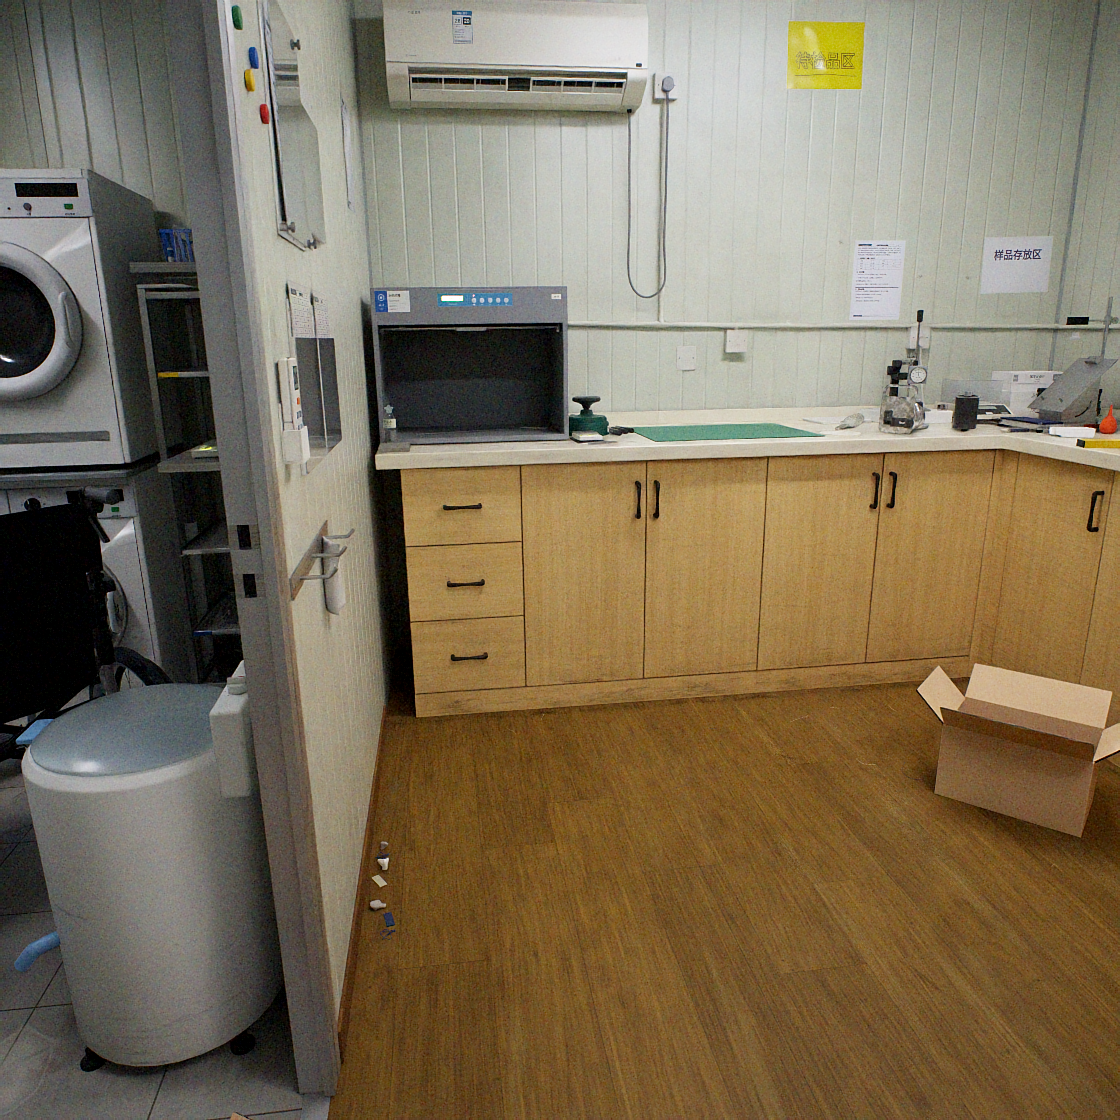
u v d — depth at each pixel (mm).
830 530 2830
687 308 3217
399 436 2798
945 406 3192
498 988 1626
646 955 1707
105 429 2477
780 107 3068
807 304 3277
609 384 3254
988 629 2974
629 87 2826
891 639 2975
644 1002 1585
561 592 2757
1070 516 2551
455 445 2722
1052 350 3466
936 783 2280
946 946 1715
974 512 2887
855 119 3116
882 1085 1398
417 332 3015
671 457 2660
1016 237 3319
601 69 2773
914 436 2787
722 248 3175
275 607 1158
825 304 3286
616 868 1991
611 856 2037
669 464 2692
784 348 3311
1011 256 3336
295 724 1223
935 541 2896
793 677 2964
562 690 2854
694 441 2733
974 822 2151
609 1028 1526
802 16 2995
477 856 2045
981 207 3268
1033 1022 1519
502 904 1869
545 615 2771
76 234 2329
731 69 3011
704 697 2928
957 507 2873
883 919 1799
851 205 3198
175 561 2657
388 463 2543
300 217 1433
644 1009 1569
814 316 3293
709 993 1605
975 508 2883
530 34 2714
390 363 3031
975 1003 1566
